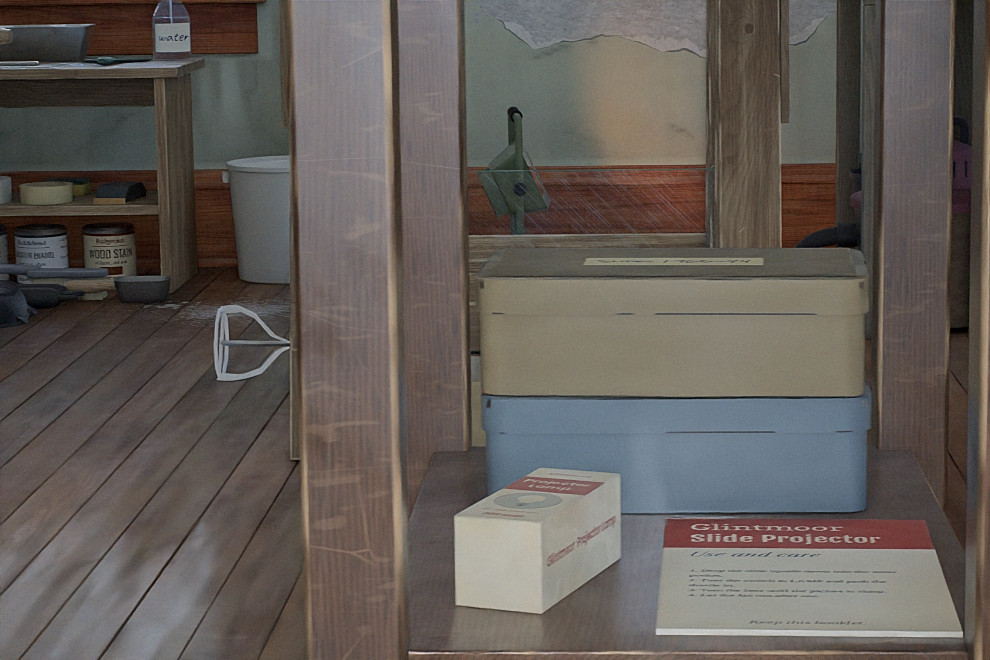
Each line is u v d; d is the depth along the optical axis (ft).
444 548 4.247
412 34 4.865
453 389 4.992
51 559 9.602
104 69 16.138
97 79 17.094
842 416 4.412
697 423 4.428
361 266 3.491
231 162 17.054
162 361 13.878
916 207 4.876
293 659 8.258
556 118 17.449
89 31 16.910
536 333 4.427
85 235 16.656
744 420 4.423
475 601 3.879
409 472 5.028
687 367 4.409
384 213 3.477
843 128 15.841
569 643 3.683
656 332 4.404
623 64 17.361
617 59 17.357
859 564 4.064
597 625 3.774
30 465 11.271
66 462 11.322
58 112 17.628
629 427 4.436
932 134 4.848
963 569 4.060
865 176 14.082
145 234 17.680
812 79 17.309
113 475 11.042
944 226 4.880
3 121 17.660
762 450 4.438
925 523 4.328
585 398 4.435
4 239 16.760
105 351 14.229
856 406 4.413
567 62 17.379
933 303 4.909
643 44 17.331
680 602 3.857
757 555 4.131
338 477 3.545
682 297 4.380
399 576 3.570
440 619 3.819
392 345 3.511
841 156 15.876
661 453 4.449
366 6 3.429
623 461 4.455
